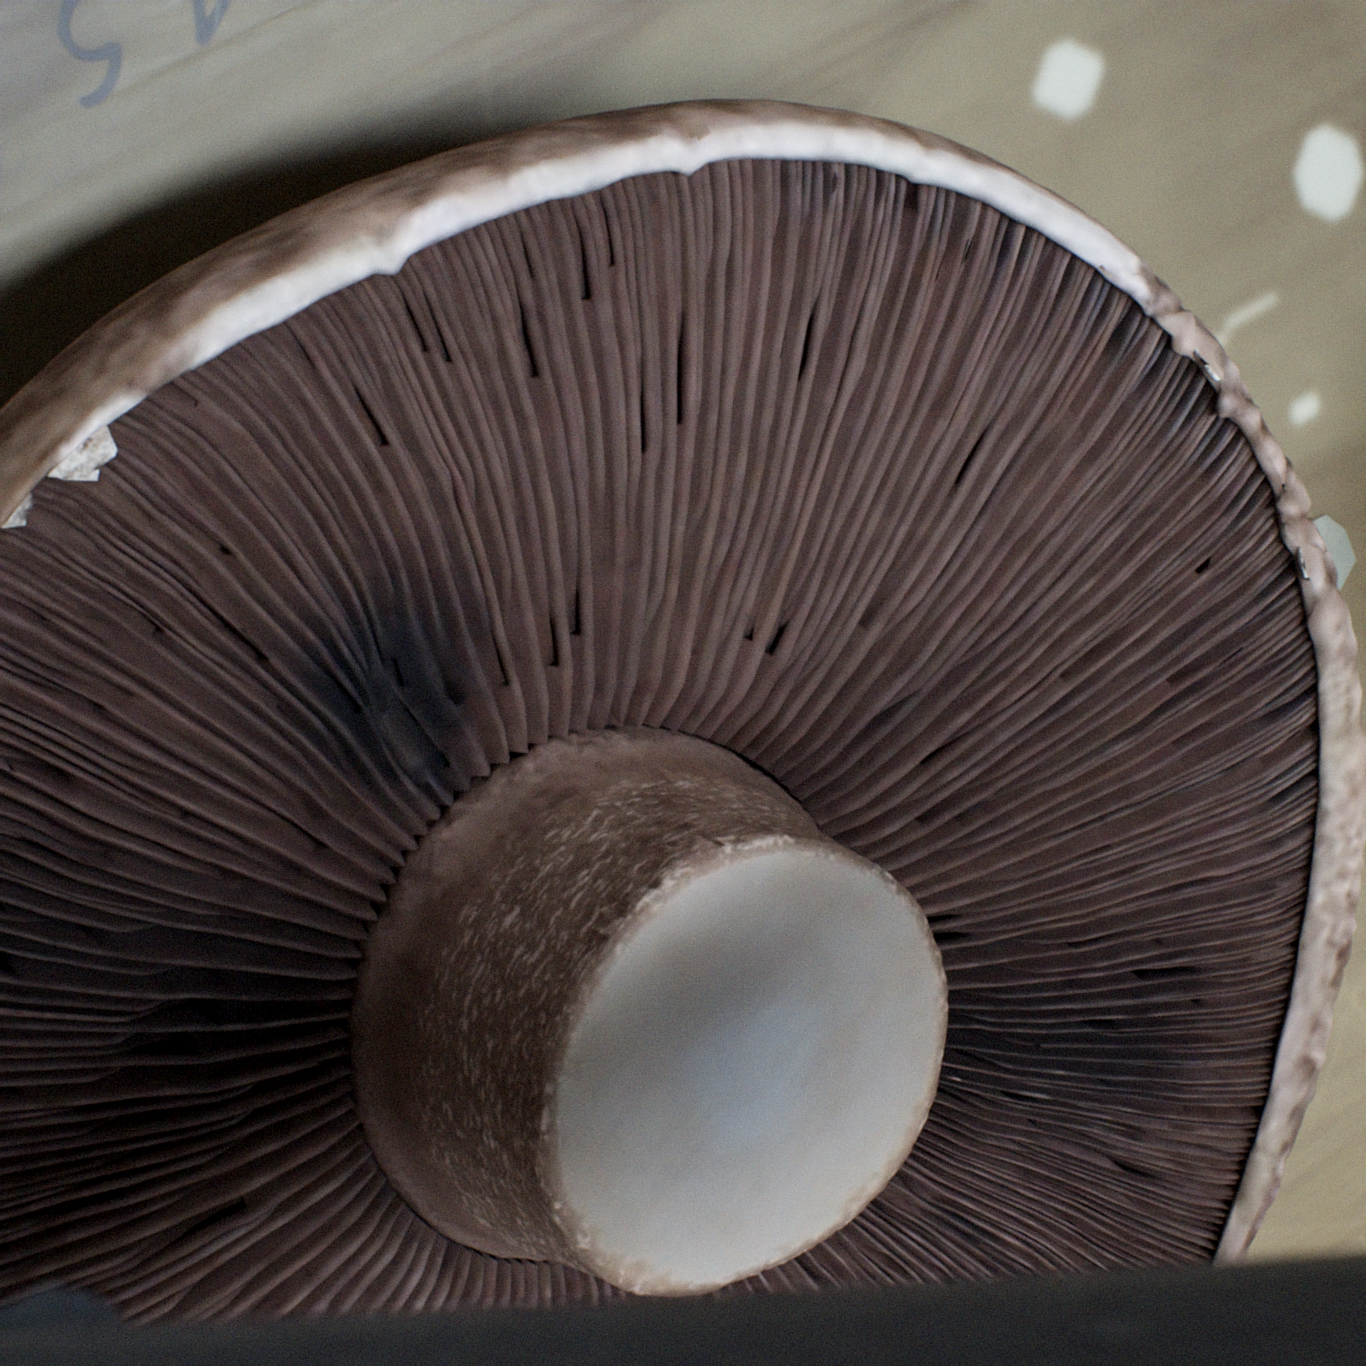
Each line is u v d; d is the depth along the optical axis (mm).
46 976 188
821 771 212
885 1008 198
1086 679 218
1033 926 221
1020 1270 229
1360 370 251
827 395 203
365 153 207
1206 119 238
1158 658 219
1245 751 222
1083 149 234
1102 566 215
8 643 178
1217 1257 227
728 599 204
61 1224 192
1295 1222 269
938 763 215
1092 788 221
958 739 215
